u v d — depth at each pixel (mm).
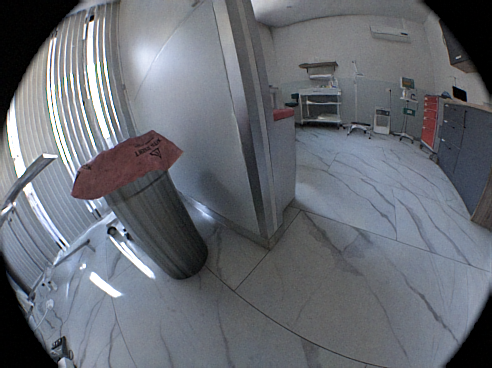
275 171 538
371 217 693
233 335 380
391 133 2125
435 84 780
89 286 498
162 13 256
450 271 214
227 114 409
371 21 914
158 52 423
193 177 832
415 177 873
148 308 461
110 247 823
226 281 577
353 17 1090
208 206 909
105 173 261
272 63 2773
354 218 724
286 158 743
